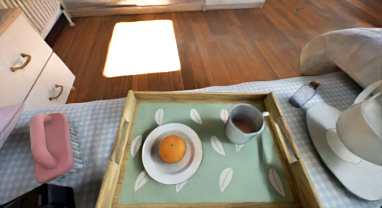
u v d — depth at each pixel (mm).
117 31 1610
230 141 376
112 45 1465
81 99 1085
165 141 325
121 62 1326
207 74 1268
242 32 1666
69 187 307
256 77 1265
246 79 1248
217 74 1271
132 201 301
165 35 1588
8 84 636
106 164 349
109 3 1703
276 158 358
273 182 328
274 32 1686
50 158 289
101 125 406
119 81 1196
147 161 332
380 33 456
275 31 1699
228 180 328
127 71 1264
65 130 342
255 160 354
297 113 444
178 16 1836
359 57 463
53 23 1496
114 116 425
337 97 487
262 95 436
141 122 403
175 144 320
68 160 304
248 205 303
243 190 317
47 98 822
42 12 1209
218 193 313
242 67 1332
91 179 330
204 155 358
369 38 455
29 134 387
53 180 314
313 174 350
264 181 328
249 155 360
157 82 1201
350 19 1904
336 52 517
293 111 448
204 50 1457
